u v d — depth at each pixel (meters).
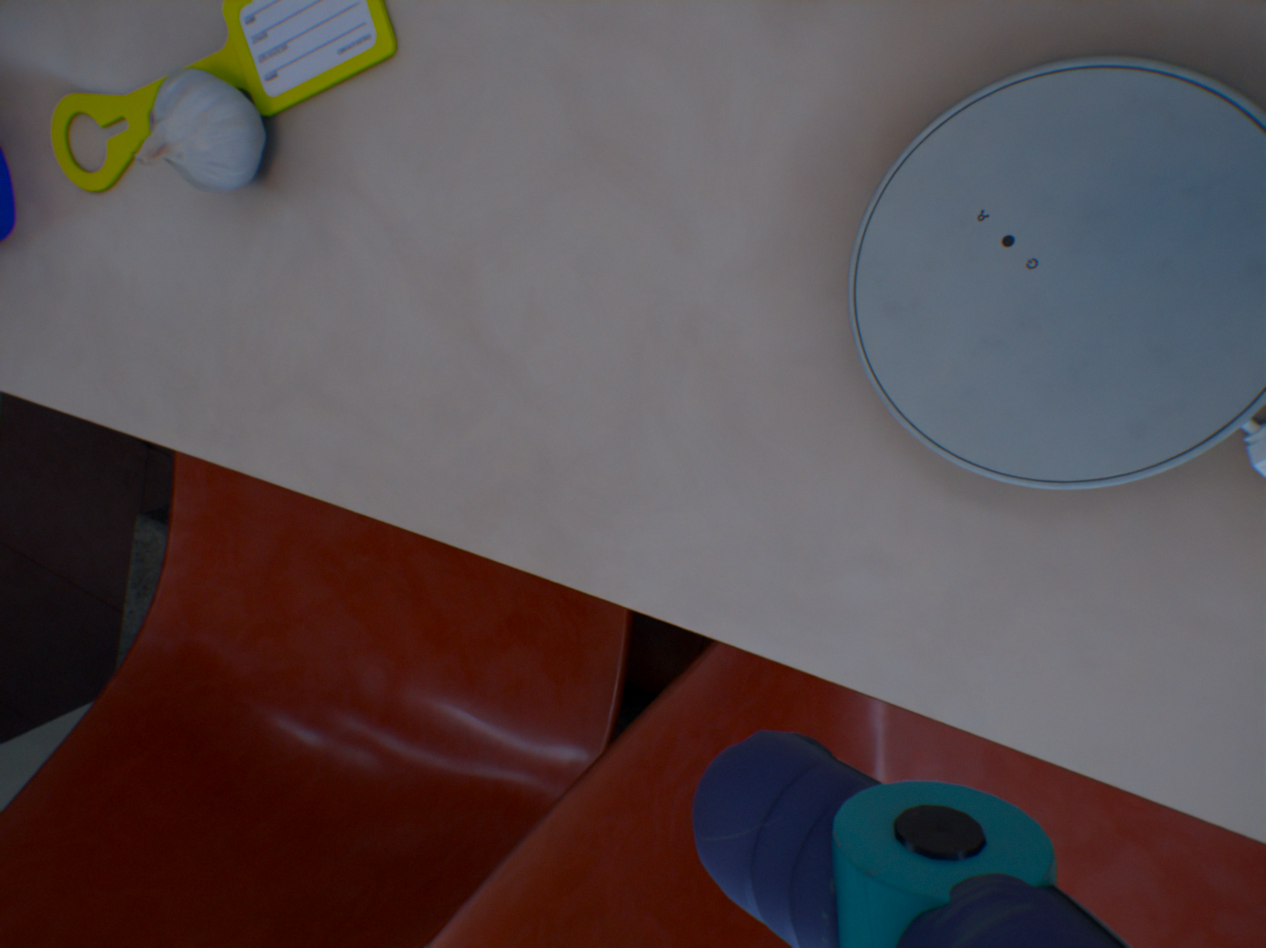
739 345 0.432
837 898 0.085
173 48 0.530
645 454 0.463
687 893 0.663
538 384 0.480
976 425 0.369
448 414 0.506
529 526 0.499
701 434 0.449
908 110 0.385
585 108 0.440
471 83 0.461
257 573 1.015
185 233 0.554
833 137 0.398
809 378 0.422
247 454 0.570
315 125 0.503
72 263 0.595
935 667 0.426
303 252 0.523
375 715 0.974
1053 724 0.410
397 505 0.532
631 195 0.439
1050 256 0.347
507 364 0.485
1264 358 0.329
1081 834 0.733
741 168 0.416
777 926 0.091
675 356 0.446
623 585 0.483
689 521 0.460
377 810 0.916
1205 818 0.395
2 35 0.577
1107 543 0.387
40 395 0.631
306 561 0.997
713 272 0.430
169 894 0.856
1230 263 0.327
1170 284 0.335
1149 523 0.380
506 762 0.900
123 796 0.915
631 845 0.615
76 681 1.920
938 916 0.077
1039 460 0.363
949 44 0.375
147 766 0.939
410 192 0.487
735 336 0.432
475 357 0.492
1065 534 0.393
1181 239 0.331
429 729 0.950
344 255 0.512
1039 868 0.080
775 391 0.430
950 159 0.354
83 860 0.869
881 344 0.377
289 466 0.559
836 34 0.390
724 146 0.417
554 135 0.449
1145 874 0.718
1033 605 0.403
